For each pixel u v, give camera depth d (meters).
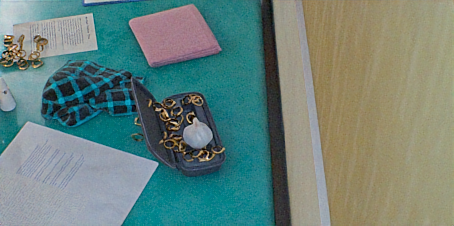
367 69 0.683
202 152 1.353
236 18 1.685
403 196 0.547
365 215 0.692
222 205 1.323
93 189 1.338
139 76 1.540
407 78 0.536
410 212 0.526
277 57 1.628
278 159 1.609
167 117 1.404
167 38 1.599
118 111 1.465
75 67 1.527
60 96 1.437
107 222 1.289
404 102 0.545
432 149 0.472
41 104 1.494
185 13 1.659
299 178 1.190
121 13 1.696
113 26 1.664
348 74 0.784
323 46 0.971
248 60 1.588
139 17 1.654
